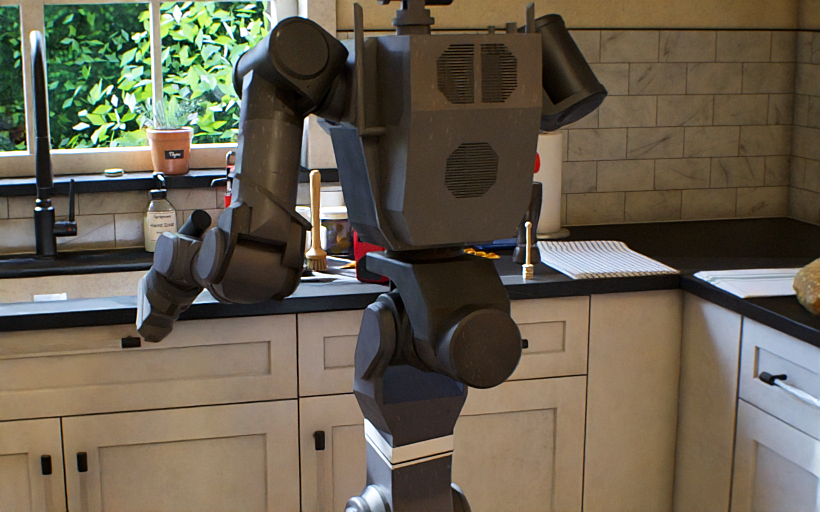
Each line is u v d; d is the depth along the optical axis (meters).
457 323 1.861
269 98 1.854
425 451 2.118
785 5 3.306
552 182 3.098
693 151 3.331
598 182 3.288
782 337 2.387
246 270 1.851
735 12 3.278
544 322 2.683
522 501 2.771
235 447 2.592
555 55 2.018
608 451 2.786
